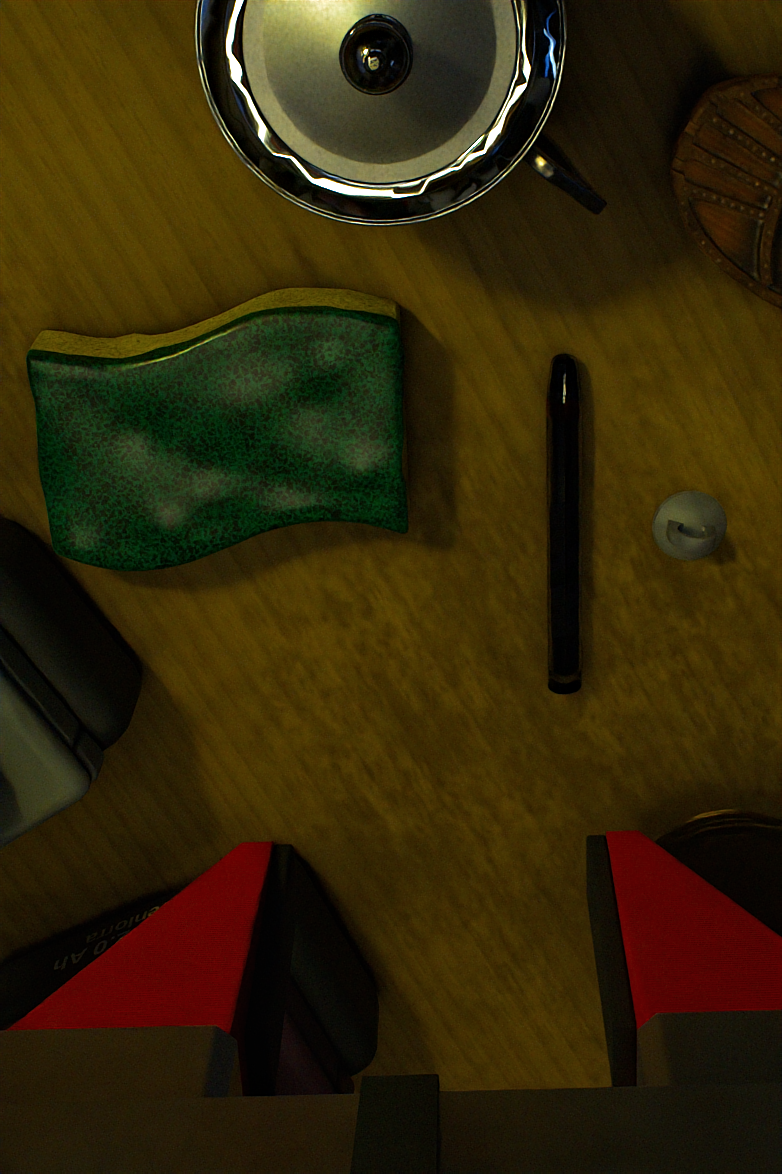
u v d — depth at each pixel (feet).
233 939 0.527
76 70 1.693
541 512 1.855
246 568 1.886
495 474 1.840
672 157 1.604
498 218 1.739
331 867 2.025
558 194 1.729
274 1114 0.396
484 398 1.809
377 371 1.710
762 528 1.857
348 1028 1.947
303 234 1.749
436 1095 0.392
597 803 1.986
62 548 1.782
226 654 1.925
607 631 1.906
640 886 0.549
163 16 1.673
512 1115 0.392
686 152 1.591
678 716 1.943
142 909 2.009
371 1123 0.379
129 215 1.745
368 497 1.758
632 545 1.867
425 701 1.942
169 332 1.790
